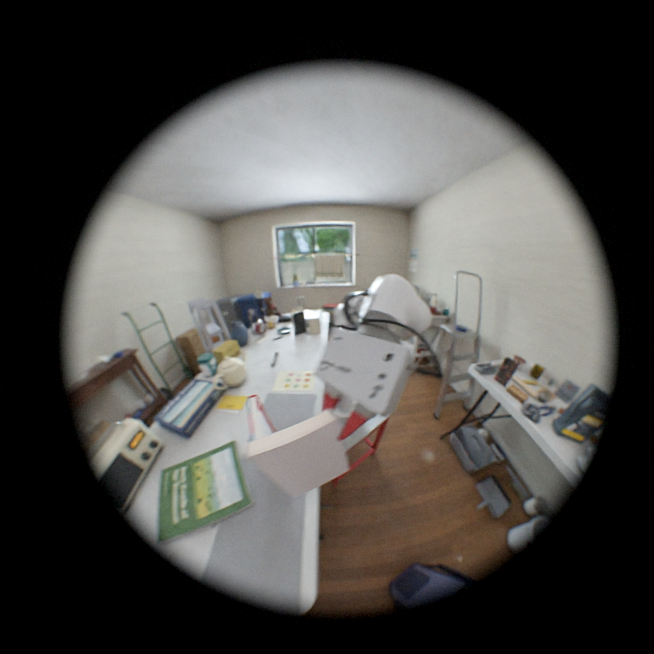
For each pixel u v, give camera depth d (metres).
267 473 0.155
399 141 0.652
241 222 2.074
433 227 1.604
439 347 1.810
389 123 0.494
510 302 0.791
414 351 1.769
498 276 0.866
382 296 0.206
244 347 0.949
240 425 0.434
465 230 1.103
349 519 0.555
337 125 0.547
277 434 0.168
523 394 0.433
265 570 0.106
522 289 0.672
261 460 0.145
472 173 0.749
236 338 0.887
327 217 2.190
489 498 0.474
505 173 0.476
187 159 0.502
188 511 0.154
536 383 0.492
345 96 0.318
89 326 0.413
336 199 1.892
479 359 1.145
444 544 0.345
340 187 1.520
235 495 0.226
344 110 0.419
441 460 0.818
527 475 0.449
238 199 1.450
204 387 0.515
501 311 0.886
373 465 0.866
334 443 0.200
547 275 0.468
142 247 0.817
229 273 2.493
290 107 0.368
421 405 1.332
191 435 0.351
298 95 0.294
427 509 0.546
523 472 0.486
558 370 0.433
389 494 0.673
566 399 0.327
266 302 1.394
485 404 1.018
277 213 2.084
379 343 0.190
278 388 0.619
